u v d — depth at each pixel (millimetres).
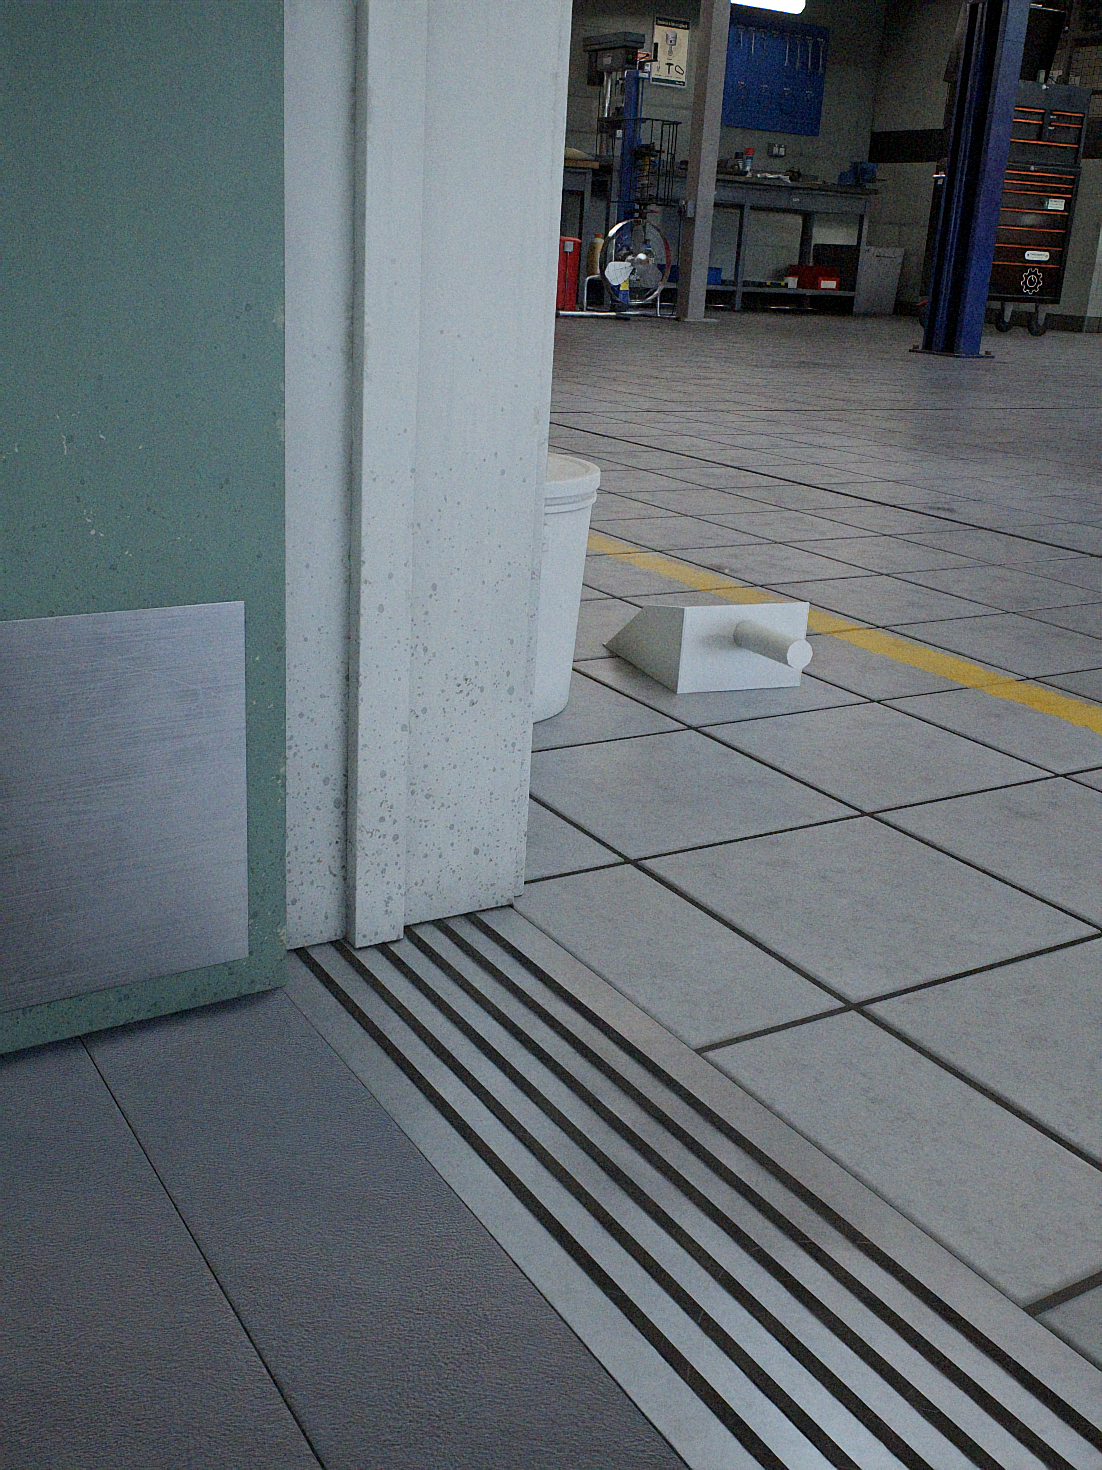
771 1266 536
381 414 672
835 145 11399
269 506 617
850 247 11252
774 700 1228
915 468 2706
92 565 583
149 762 621
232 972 676
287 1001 702
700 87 8003
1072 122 8557
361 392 666
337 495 687
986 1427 468
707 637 1221
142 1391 463
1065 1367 496
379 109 628
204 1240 533
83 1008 640
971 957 788
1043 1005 740
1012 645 1456
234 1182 566
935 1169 600
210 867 652
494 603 751
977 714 1222
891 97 11317
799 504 2229
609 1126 617
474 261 687
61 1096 615
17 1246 524
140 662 605
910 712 1216
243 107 562
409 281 660
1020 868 910
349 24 624
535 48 671
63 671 588
